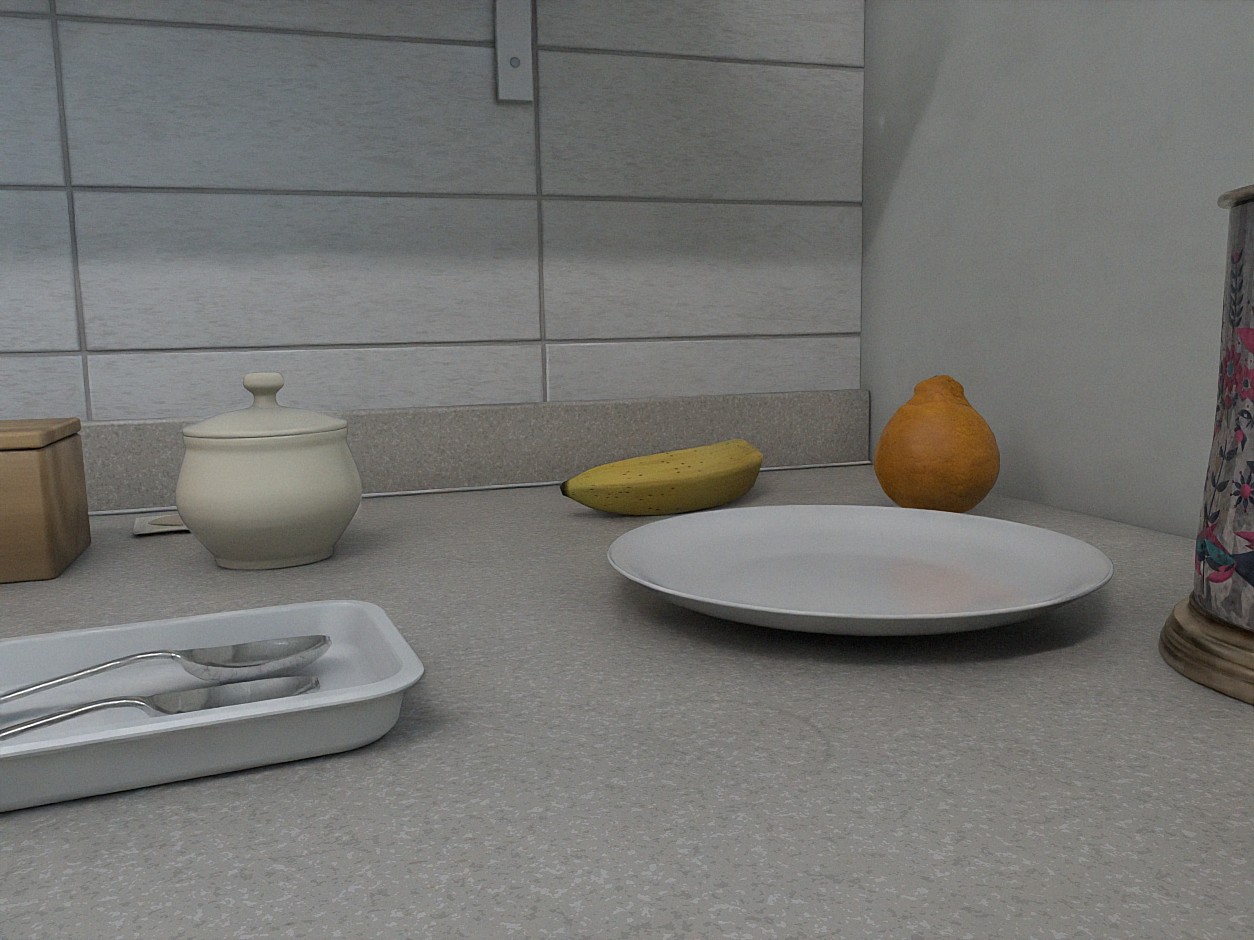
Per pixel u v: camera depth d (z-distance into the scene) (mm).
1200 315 501
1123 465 555
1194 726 276
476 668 336
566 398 742
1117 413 557
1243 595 300
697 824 228
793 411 778
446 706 302
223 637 332
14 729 252
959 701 298
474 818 232
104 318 642
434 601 420
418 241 695
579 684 319
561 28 706
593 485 589
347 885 205
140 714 292
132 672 320
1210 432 499
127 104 631
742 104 754
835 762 258
